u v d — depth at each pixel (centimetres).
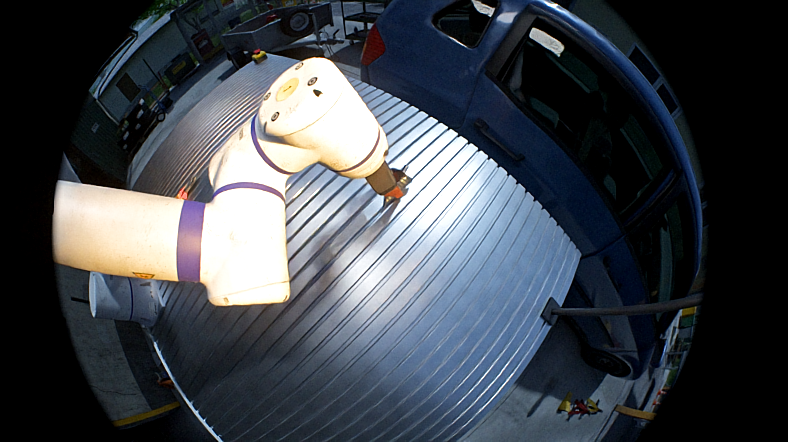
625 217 40.0
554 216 67.3
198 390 33.4
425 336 41.6
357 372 38.4
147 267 9.5
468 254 45.2
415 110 57.3
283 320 41.3
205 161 54.5
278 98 15.2
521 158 61.7
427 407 35.6
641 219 31.4
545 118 102.7
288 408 35.0
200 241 13.6
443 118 78.1
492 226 47.1
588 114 68.4
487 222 47.3
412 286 43.5
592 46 15.8
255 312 41.6
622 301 47.8
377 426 34.3
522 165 65.2
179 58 192.0
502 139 64.5
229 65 236.0
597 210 48.5
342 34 235.8
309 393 36.6
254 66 73.1
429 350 39.7
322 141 18.4
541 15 20.7
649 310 10.1
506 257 44.9
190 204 13.8
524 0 20.0
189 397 31.8
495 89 53.4
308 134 16.7
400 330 41.0
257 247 17.5
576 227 59.7
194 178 50.7
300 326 41.0
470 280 44.8
